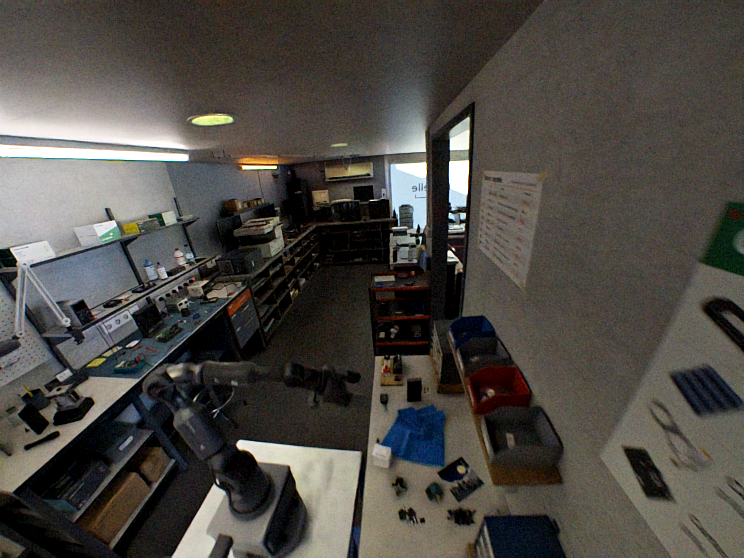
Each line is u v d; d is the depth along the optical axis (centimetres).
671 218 27.6
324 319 363.0
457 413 108.6
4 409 117.8
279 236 355.7
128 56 52.6
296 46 59.4
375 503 79.4
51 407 122.2
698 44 23.0
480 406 64.4
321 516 76.6
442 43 63.5
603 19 33.9
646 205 30.7
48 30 40.1
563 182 47.3
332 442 191.4
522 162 62.5
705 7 22.0
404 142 309.1
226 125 129.9
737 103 20.6
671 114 26.5
